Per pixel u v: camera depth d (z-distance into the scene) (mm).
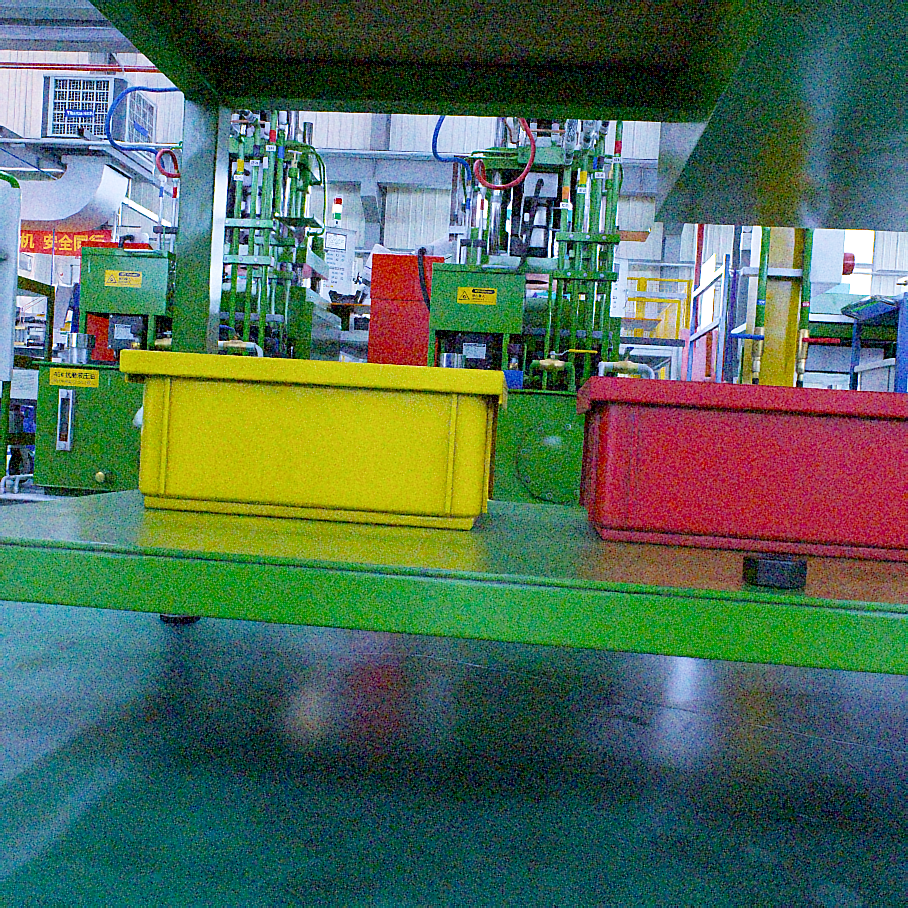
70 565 624
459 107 1214
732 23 747
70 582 624
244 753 779
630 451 817
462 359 2600
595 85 1183
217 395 851
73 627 1189
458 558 656
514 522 956
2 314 2762
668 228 14932
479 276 2764
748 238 9012
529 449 2518
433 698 973
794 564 605
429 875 585
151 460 857
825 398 787
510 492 2533
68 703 882
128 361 842
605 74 1182
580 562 675
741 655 583
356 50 1183
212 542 659
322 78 1216
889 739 929
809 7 609
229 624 1263
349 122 16011
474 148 15815
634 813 703
